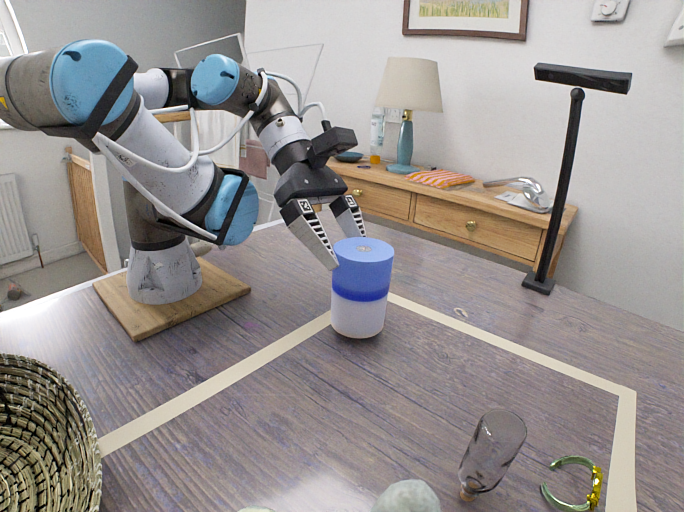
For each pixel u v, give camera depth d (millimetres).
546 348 494
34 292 1846
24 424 287
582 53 927
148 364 424
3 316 471
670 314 959
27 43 1693
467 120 1284
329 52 1585
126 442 312
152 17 2178
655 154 879
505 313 582
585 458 292
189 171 388
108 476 272
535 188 955
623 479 284
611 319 567
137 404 362
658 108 838
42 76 220
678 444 319
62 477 247
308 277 664
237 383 413
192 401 379
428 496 117
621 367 445
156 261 516
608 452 315
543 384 424
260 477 302
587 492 275
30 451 270
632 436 331
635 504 262
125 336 468
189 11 2370
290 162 475
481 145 1280
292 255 746
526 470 308
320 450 336
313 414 380
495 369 454
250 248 767
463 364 464
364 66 1493
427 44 1276
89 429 255
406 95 1109
